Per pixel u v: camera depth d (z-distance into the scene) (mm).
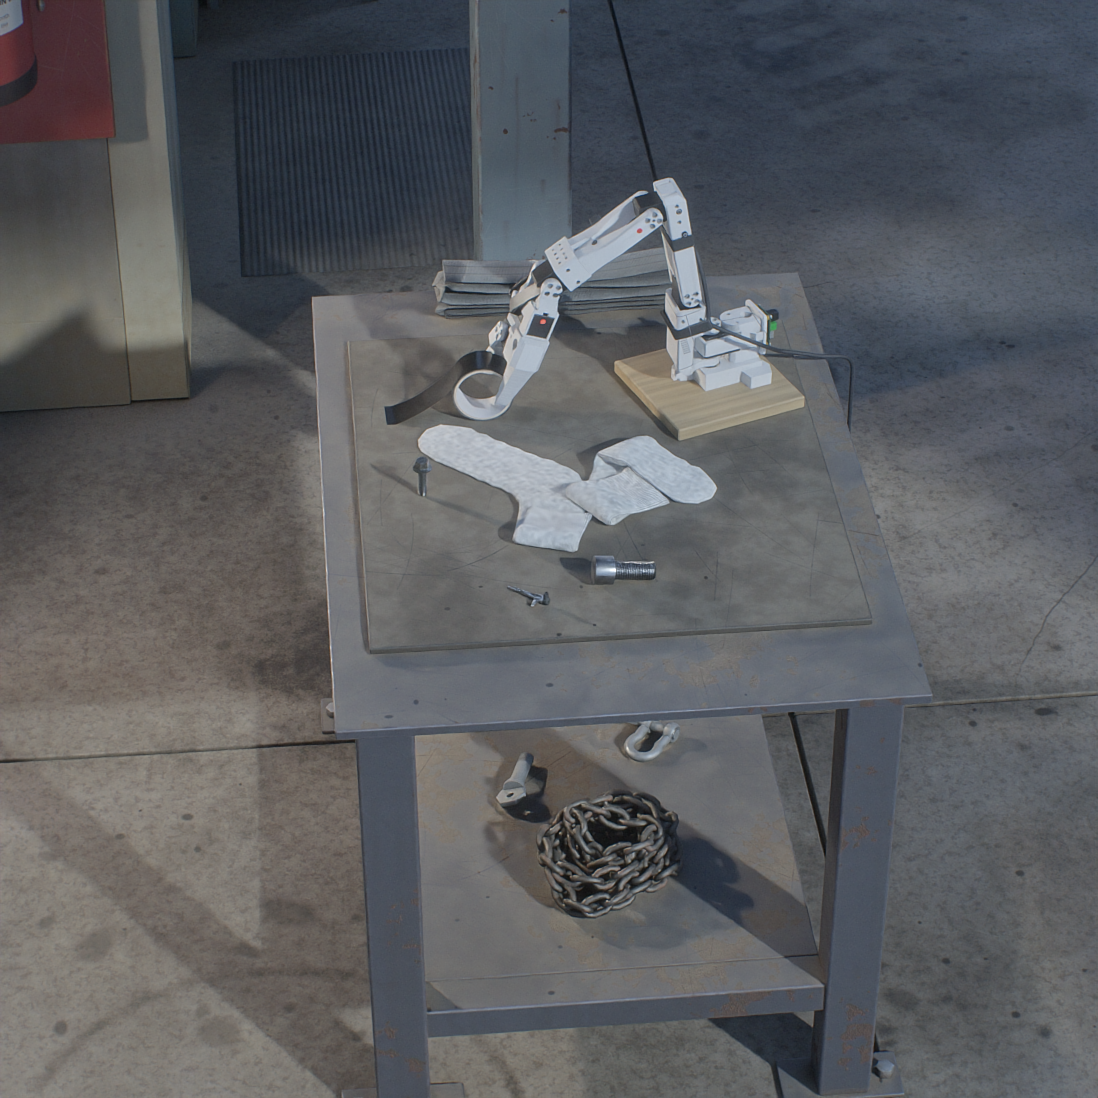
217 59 5477
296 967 3510
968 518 4266
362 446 3304
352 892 3618
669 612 3054
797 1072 3361
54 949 3532
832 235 4934
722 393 3364
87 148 4243
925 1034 3419
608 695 2955
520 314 3279
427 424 3340
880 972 3226
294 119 5268
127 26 4136
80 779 3790
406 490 3233
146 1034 3416
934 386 4553
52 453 4403
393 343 3481
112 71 4175
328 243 4906
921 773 3802
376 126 5246
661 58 5474
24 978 3490
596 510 3173
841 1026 3265
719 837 3431
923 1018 3440
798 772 3805
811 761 3823
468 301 3504
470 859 3400
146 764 3815
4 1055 3385
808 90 5368
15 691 3938
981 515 4272
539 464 3262
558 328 3523
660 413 3337
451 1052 3396
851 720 3005
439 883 3366
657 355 3430
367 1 5679
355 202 5015
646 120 5270
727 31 5568
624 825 3366
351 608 3072
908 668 2991
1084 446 4419
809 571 3112
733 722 3603
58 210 4298
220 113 5297
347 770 3807
